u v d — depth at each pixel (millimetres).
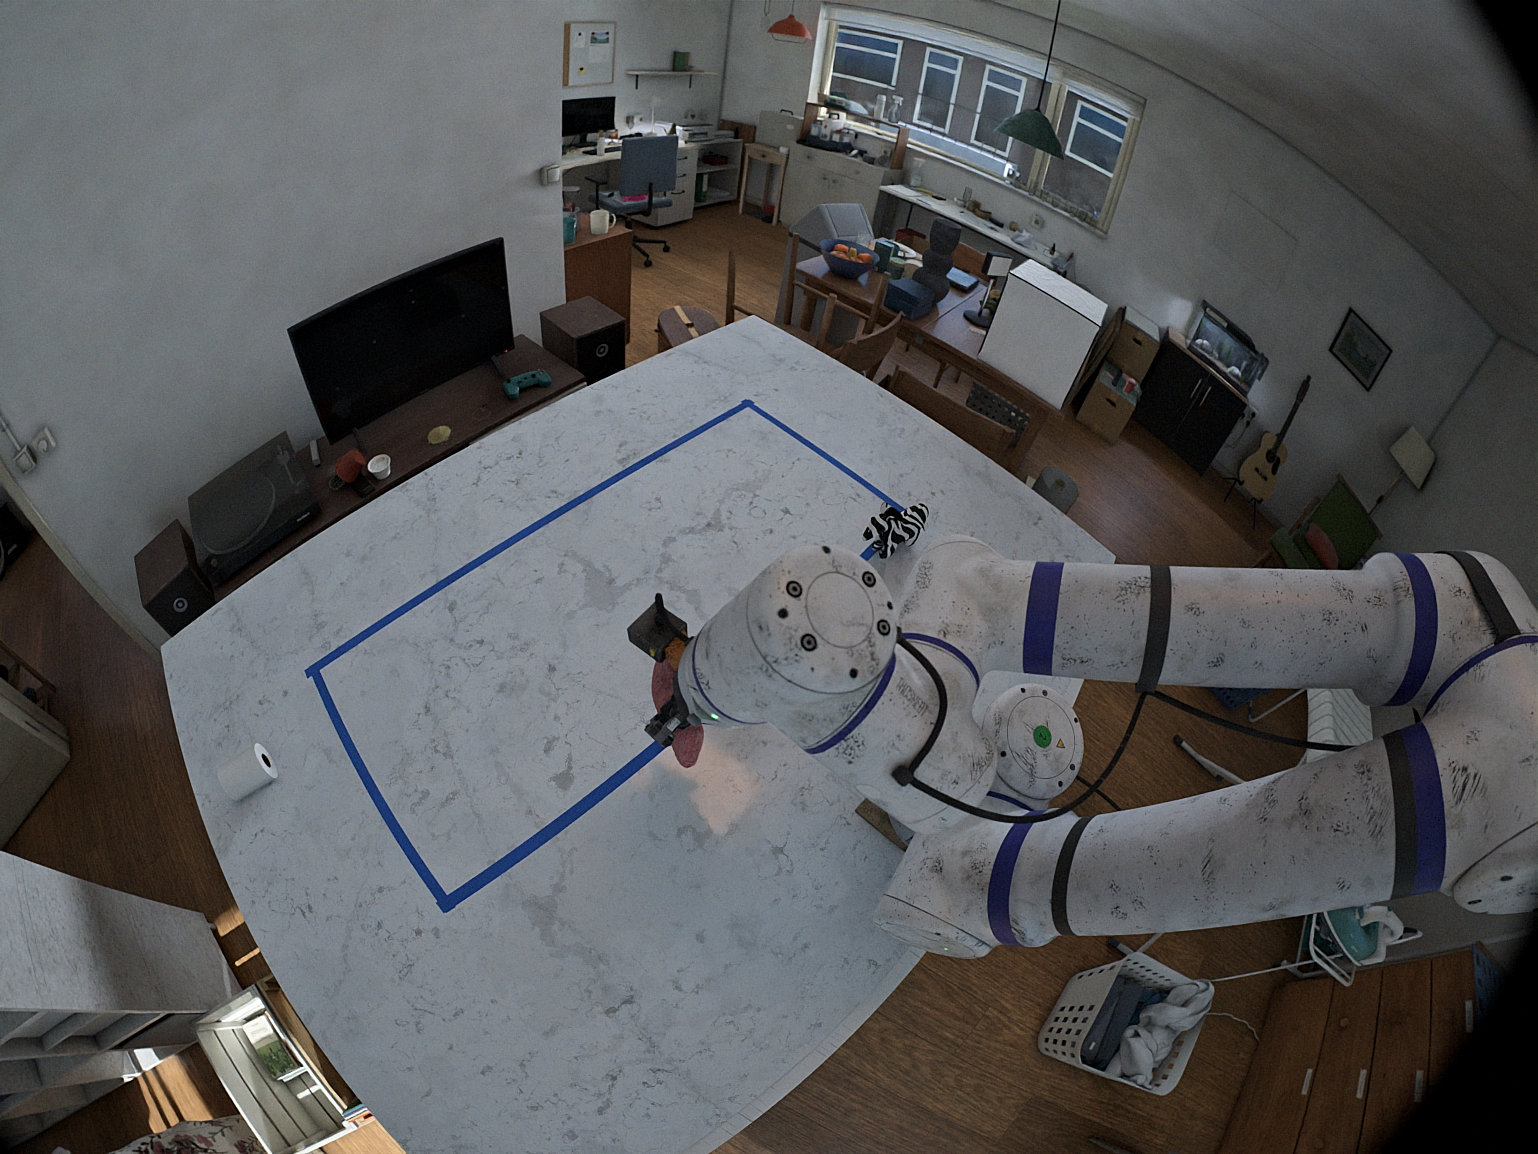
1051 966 996
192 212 832
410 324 1450
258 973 781
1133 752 1492
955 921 400
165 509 1200
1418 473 1045
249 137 838
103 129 442
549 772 753
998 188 3237
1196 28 848
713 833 712
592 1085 422
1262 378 2244
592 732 804
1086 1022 692
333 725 740
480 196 1577
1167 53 1354
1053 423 2858
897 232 3620
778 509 1143
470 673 846
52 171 376
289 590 897
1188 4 710
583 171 3989
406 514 1055
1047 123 1507
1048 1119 578
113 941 381
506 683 843
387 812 664
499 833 677
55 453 740
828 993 541
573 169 3907
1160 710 1604
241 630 817
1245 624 243
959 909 406
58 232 483
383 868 603
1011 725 541
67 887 350
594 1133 361
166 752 1159
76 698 1113
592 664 882
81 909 350
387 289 1319
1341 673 169
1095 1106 553
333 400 1378
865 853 693
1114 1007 747
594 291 2306
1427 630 98
